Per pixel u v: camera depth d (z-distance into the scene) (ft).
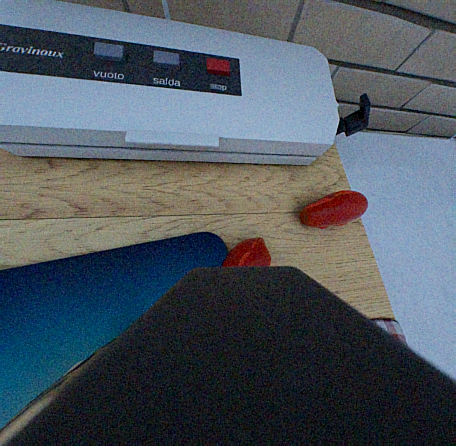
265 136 0.477
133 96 0.389
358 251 0.582
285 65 0.497
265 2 0.615
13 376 0.330
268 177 0.631
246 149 0.521
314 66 0.519
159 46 0.430
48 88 0.357
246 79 0.459
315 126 0.490
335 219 0.492
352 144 0.930
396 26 0.707
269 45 0.512
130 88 0.392
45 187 0.483
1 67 0.347
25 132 0.392
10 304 0.368
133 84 0.395
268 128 0.469
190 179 0.572
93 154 0.502
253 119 0.452
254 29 0.691
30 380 0.332
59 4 0.432
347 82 0.947
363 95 0.485
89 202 0.489
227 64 0.439
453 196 0.920
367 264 0.570
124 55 0.399
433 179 0.943
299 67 0.506
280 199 0.605
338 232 0.596
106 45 0.386
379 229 0.750
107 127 0.402
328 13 0.655
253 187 0.604
